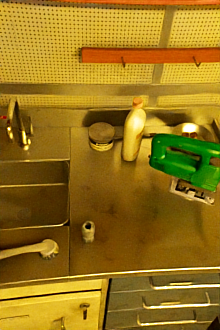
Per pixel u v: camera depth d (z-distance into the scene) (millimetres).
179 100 1137
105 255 838
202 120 1200
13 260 815
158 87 1080
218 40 985
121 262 829
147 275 837
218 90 1119
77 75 1019
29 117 995
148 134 1147
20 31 904
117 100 1108
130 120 949
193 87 1097
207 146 848
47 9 868
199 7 907
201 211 952
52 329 1143
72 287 948
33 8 864
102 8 879
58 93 1058
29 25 894
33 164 1047
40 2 855
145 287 953
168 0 673
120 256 839
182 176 922
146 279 909
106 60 964
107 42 948
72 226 887
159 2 674
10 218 1034
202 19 932
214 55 993
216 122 1184
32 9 866
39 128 1140
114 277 826
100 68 1009
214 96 1141
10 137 859
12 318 1007
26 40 924
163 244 871
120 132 1157
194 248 871
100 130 1078
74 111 1105
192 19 928
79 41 938
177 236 891
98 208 932
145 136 1144
